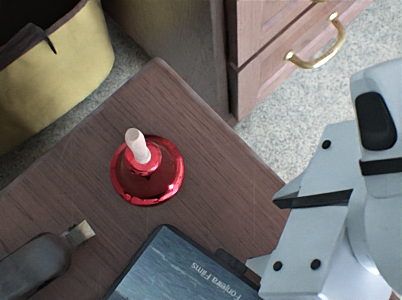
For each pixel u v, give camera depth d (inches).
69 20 57.84
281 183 35.01
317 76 68.15
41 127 66.74
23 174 35.50
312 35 60.57
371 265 21.77
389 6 69.22
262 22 52.02
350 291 21.67
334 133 24.00
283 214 34.69
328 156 23.64
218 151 35.35
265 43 54.23
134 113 35.84
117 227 34.82
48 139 67.85
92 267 34.51
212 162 35.26
